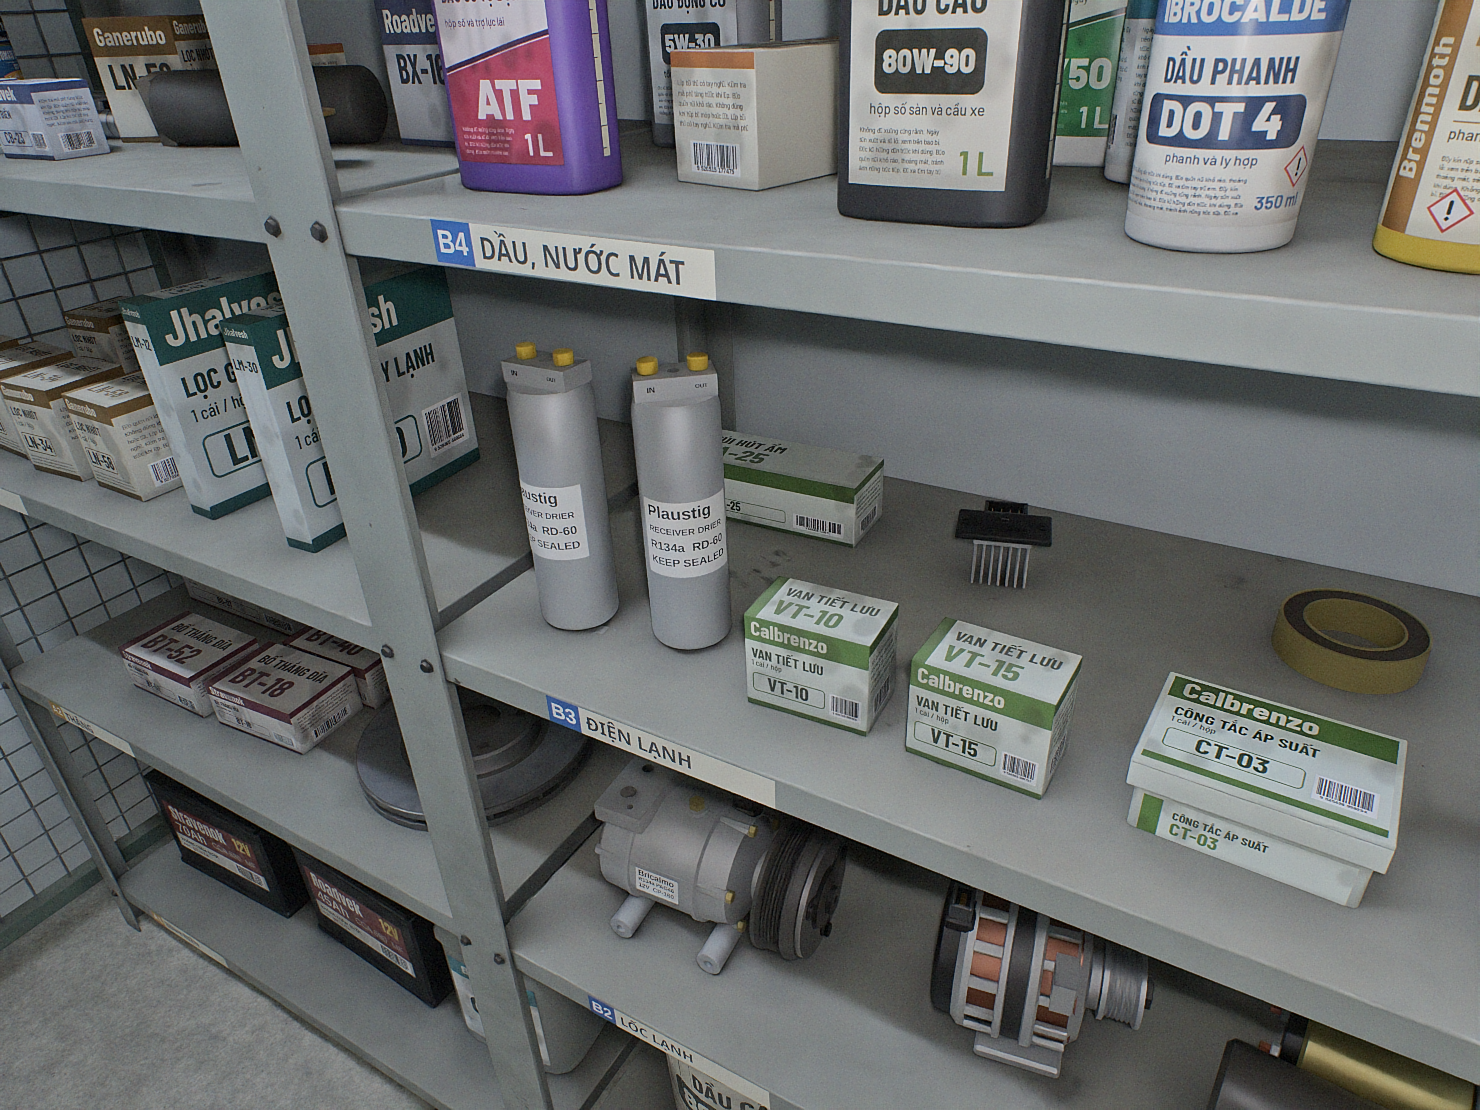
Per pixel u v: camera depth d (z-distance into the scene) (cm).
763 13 69.2
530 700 71.9
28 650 153.7
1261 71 37.5
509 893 98.7
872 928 93.5
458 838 86.7
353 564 87.6
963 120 45.1
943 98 45.1
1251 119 38.4
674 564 69.6
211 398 93.0
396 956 133.9
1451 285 36.0
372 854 104.0
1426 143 36.8
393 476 67.2
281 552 90.1
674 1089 113.5
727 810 91.2
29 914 149.9
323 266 60.8
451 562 87.3
